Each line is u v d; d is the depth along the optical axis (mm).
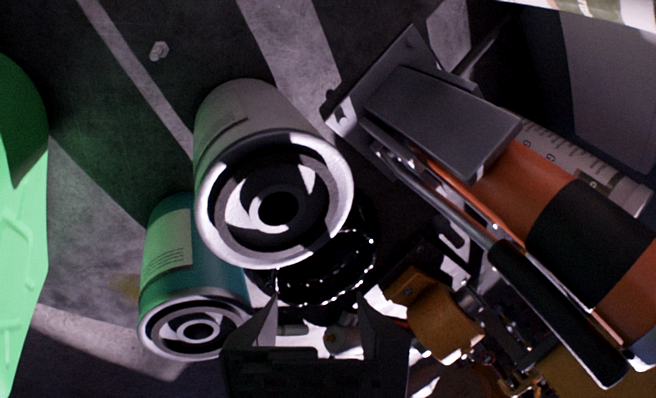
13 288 162
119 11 176
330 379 145
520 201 171
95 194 251
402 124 247
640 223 118
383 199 403
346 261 433
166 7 189
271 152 146
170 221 242
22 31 151
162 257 210
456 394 2900
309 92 277
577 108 296
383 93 282
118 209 270
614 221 123
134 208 277
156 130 243
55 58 174
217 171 140
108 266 303
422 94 244
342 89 287
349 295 518
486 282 1480
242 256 181
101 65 193
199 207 148
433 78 242
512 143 193
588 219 133
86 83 195
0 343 139
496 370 1612
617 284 113
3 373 141
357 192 371
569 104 348
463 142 197
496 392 2912
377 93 288
